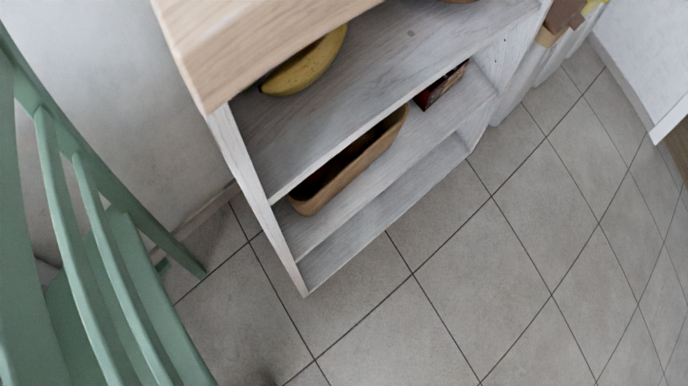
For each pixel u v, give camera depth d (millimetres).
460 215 1035
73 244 249
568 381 894
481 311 959
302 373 909
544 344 930
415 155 710
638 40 1009
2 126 171
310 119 435
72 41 371
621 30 1076
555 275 988
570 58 1240
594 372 897
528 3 515
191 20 120
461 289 976
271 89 420
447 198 1049
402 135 721
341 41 438
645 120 1154
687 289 962
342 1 153
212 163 874
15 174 178
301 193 677
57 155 291
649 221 1045
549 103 1163
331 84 449
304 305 959
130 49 474
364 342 935
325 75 453
